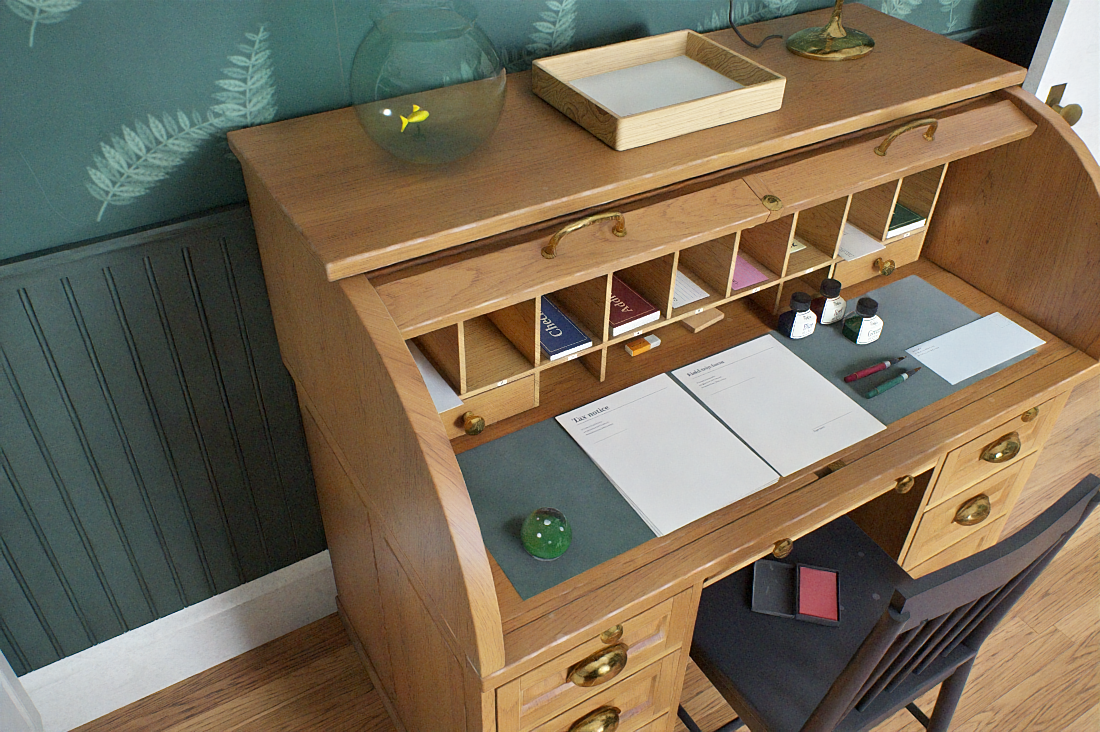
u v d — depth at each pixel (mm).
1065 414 2638
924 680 1447
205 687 1909
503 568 1217
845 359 1582
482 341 1464
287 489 1795
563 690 1277
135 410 1519
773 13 1780
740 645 1489
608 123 1290
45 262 1291
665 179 1267
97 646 1757
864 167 1397
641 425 1434
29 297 1324
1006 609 1407
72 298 1358
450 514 1001
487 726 1218
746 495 1328
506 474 1351
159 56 1240
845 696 1197
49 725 1790
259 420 1665
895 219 1765
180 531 1712
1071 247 1569
